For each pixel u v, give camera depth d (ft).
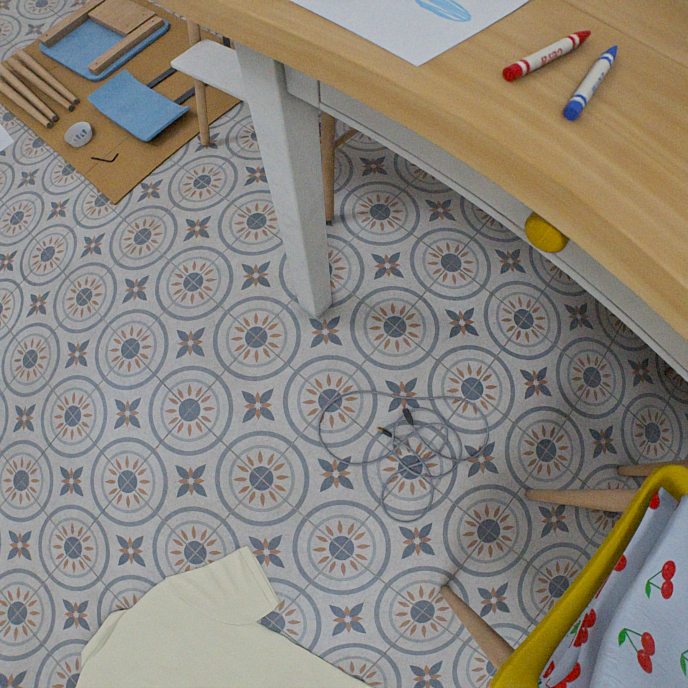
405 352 3.068
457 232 3.340
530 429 2.926
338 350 3.068
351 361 3.048
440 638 2.540
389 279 3.219
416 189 3.449
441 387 3.003
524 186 0.638
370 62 0.641
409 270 3.241
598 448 2.887
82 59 3.922
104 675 2.385
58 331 3.095
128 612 2.523
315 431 2.916
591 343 3.104
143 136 3.507
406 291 3.194
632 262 0.587
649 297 0.612
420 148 1.004
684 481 1.398
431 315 3.145
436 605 2.605
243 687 2.415
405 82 0.627
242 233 3.322
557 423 2.937
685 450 2.875
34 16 4.247
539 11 0.705
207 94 3.762
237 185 3.453
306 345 3.076
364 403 2.969
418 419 2.943
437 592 2.629
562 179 0.577
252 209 3.384
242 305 3.155
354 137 3.608
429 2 0.699
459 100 0.617
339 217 3.363
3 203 3.464
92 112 3.742
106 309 3.146
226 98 3.738
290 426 2.923
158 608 2.542
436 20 0.681
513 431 2.922
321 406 2.962
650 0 0.723
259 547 2.703
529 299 3.193
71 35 4.044
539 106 0.621
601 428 2.926
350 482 2.827
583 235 0.626
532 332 3.121
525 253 3.302
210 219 3.360
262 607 2.578
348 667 2.484
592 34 0.689
